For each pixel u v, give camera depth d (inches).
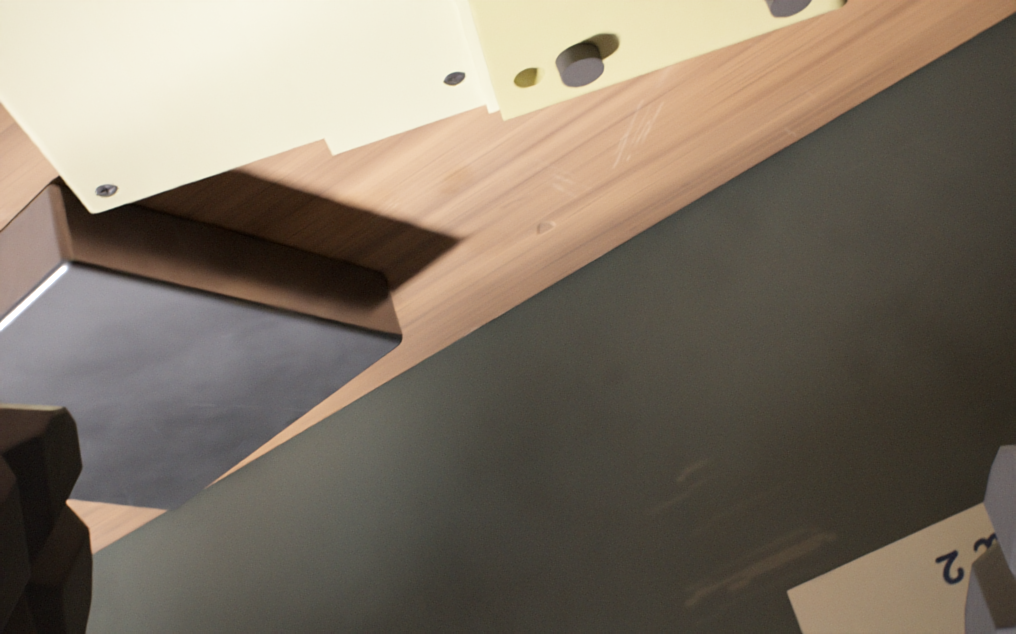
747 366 16.00
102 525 19.69
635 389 16.65
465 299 17.19
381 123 11.30
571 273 17.47
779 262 16.09
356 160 14.34
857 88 15.64
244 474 19.43
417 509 17.84
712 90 14.96
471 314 17.53
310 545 18.57
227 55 10.20
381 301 15.82
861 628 14.62
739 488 15.71
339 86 10.80
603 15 10.63
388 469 18.21
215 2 9.74
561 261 17.04
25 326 13.60
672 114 15.12
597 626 16.21
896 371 15.11
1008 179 14.98
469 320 17.64
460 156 14.75
